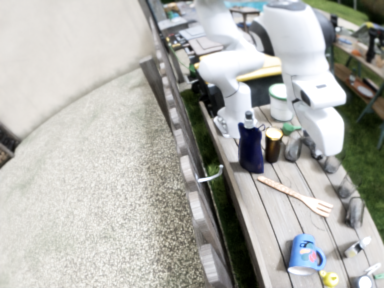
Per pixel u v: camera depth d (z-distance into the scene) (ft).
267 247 2.151
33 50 6.280
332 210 2.101
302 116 1.141
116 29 7.600
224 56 1.701
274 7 0.500
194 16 15.736
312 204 2.158
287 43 0.650
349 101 5.751
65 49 7.512
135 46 9.129
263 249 2.154
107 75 10.495
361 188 4.597
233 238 5.064
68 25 5.959
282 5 0.475
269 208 2.304
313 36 0.558
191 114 7.225
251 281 4.333
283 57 0.764
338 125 0.872
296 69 0.771
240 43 1.581
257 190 2.462
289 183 2.355
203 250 1.137
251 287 4.286
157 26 5.983
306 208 2.193
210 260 1.085
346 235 1.961
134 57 9.856
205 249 1.139
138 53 9.659
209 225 1.511
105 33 7.612
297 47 0.642
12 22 3.106
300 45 0.624
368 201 4.468
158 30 6.194
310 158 2.408
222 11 1.278
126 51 9.289
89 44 7.929
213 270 1.081
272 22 0.587
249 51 1.659
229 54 1.696
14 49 5.218
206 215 1.501
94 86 10.924
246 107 2.343
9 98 8.417
